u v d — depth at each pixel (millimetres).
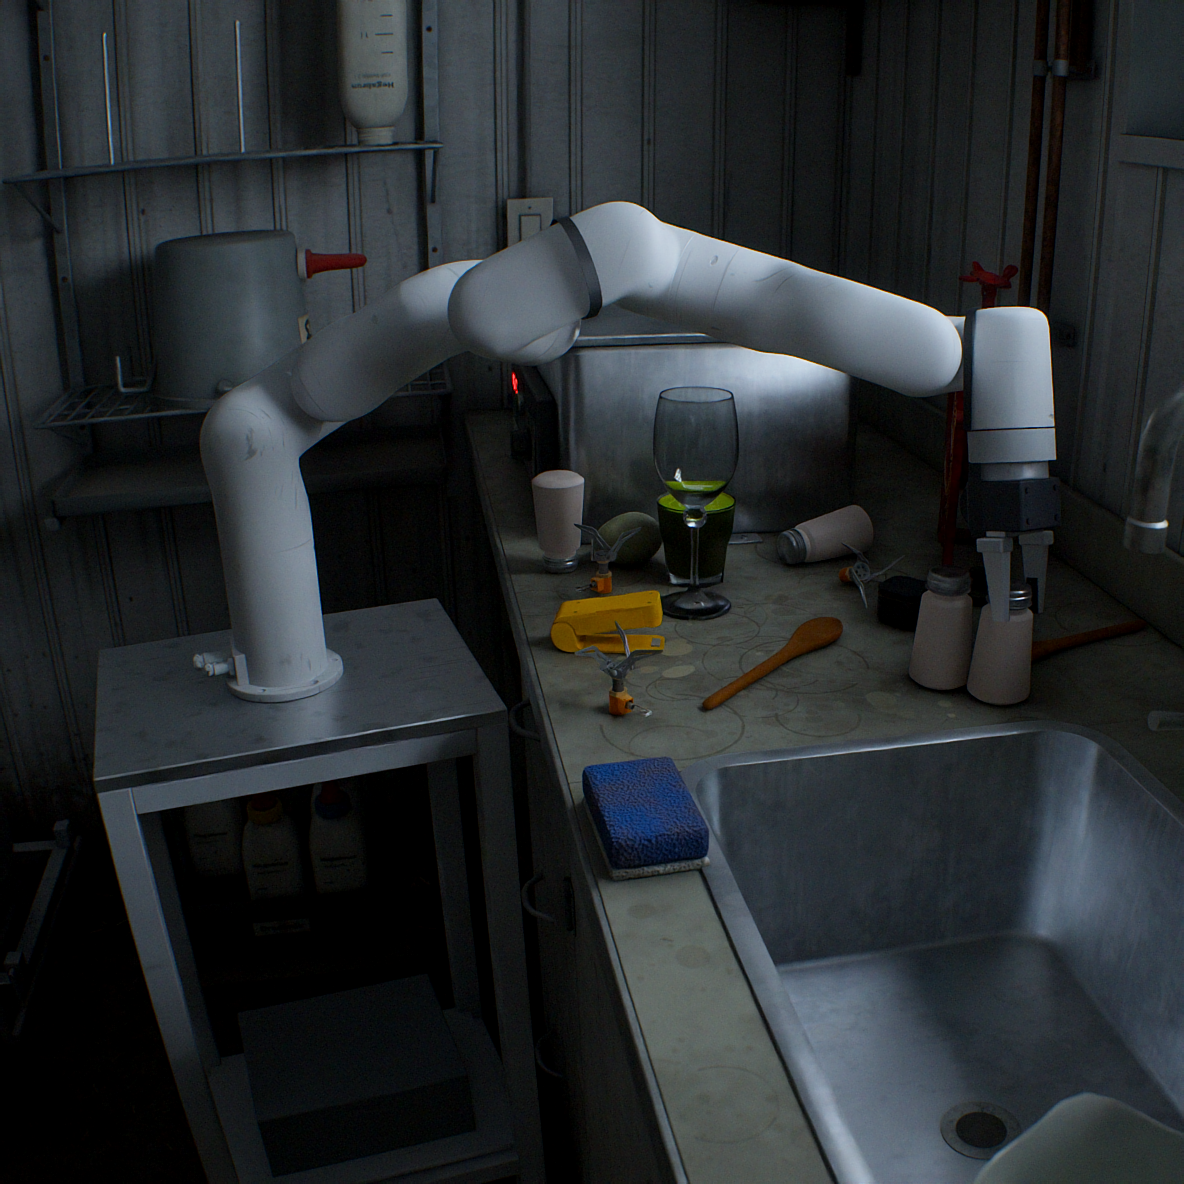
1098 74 1283
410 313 1093
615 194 2014
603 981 1067
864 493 1692
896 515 1608
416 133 1892
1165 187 1197
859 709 1106
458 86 1876
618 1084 1042
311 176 1879
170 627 2134
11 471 1944
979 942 1131
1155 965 967
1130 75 1213
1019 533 1067
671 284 1052
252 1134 1486
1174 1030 939
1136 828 993
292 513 1190
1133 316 1294
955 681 1134
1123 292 1306
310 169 1873
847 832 1059
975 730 1068
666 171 2017
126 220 1828
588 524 1468
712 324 1066
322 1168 1444
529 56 1860
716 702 1100
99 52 1704
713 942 801
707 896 848
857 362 997
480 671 1315
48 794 2202
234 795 1156
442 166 1925
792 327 1011
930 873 1097
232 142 1823
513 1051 1422
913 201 1821
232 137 1819
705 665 1183
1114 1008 1026
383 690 1270
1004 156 1515
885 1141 905
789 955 1093
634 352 1394
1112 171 1290
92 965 2098
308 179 1879
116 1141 1720
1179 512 1256
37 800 2201
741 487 1495
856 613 1306
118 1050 1904
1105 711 1110
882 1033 1017
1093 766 1055
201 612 2137
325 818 2087
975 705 1117
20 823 2050
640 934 807
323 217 1912
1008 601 1068
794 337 1014
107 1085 1827
